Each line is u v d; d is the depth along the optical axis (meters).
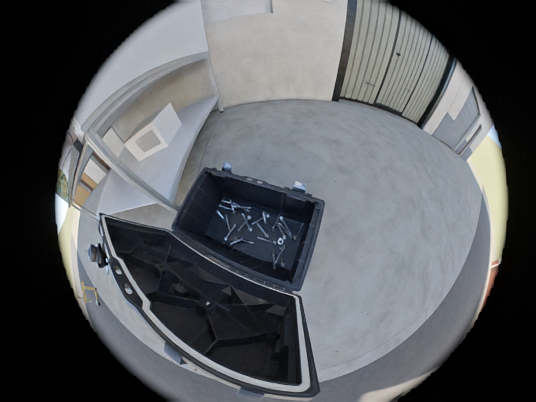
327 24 0.335
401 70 0.597
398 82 0.810
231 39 0.468
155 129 0.480
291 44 0.609
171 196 0.484
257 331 0.181
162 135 0.553
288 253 0.582
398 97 1.048
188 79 0.717
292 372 0.064
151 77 0.172
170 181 0.504
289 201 0.490
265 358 0.110
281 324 0.202
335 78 0.959
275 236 0.615
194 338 0.098
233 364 0.079
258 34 0.474
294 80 1.014
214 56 0.593
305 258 0.383
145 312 0.054
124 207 0.447
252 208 0.675
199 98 0.985
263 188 0.495
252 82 0.986
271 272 0.436
